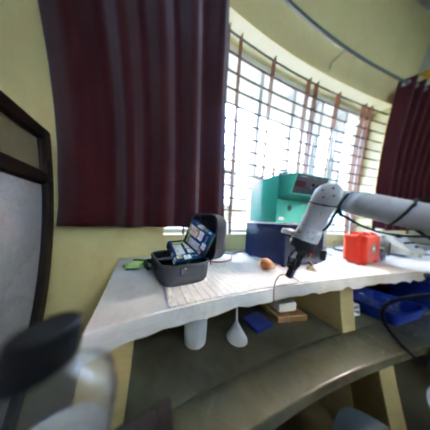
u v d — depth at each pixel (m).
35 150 0.761
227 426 0.498
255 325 0.843
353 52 1.769
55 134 0.903
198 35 1.074
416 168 2.434
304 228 0.549
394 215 0.454
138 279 0.691
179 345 0.724
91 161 0.865
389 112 2.354
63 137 0.836
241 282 0.683
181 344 0.729
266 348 0.738
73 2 0.848
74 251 0.940
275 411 0.539
